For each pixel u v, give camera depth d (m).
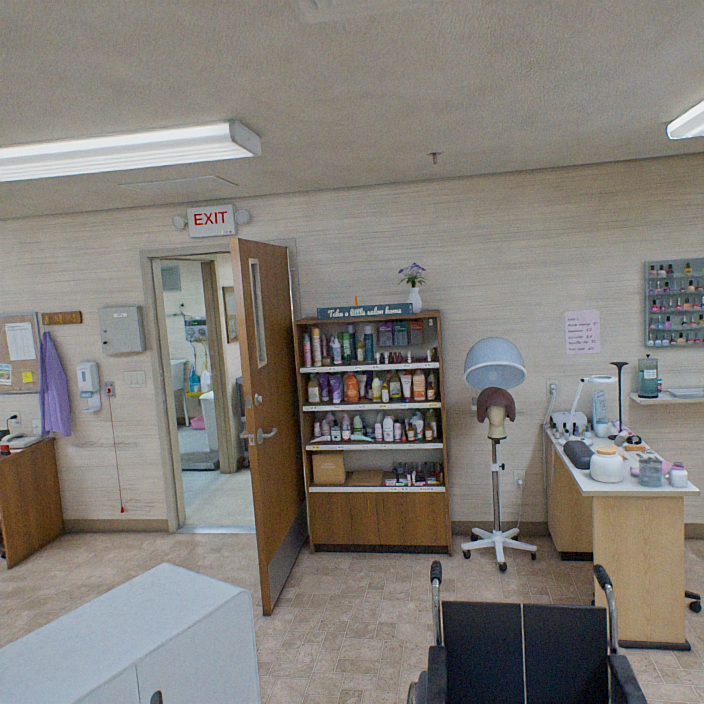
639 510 2.668
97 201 3.769
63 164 2.334
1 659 1.523
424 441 3.707
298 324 3.758
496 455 3.625
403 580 3.474
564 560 3.584
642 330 3.658
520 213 3.688
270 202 3.946
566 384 3.777
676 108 2.412
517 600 3.191
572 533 3.534
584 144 2.998
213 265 5.429
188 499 5.054
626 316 3.663
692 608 2.984
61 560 4.056
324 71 1.701
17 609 3.458
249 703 1.813
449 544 3.717
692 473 3.719
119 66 1.569
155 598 1.765
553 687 1.598
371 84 1.842
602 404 3.606
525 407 3.839
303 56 1.579
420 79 1.826
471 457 3.942
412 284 3.698
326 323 3.975
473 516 3.993
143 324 4.212
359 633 2.987
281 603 3.314
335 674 2.692
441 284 3.827
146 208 4.099
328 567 3.690
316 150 2.709
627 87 2.070
